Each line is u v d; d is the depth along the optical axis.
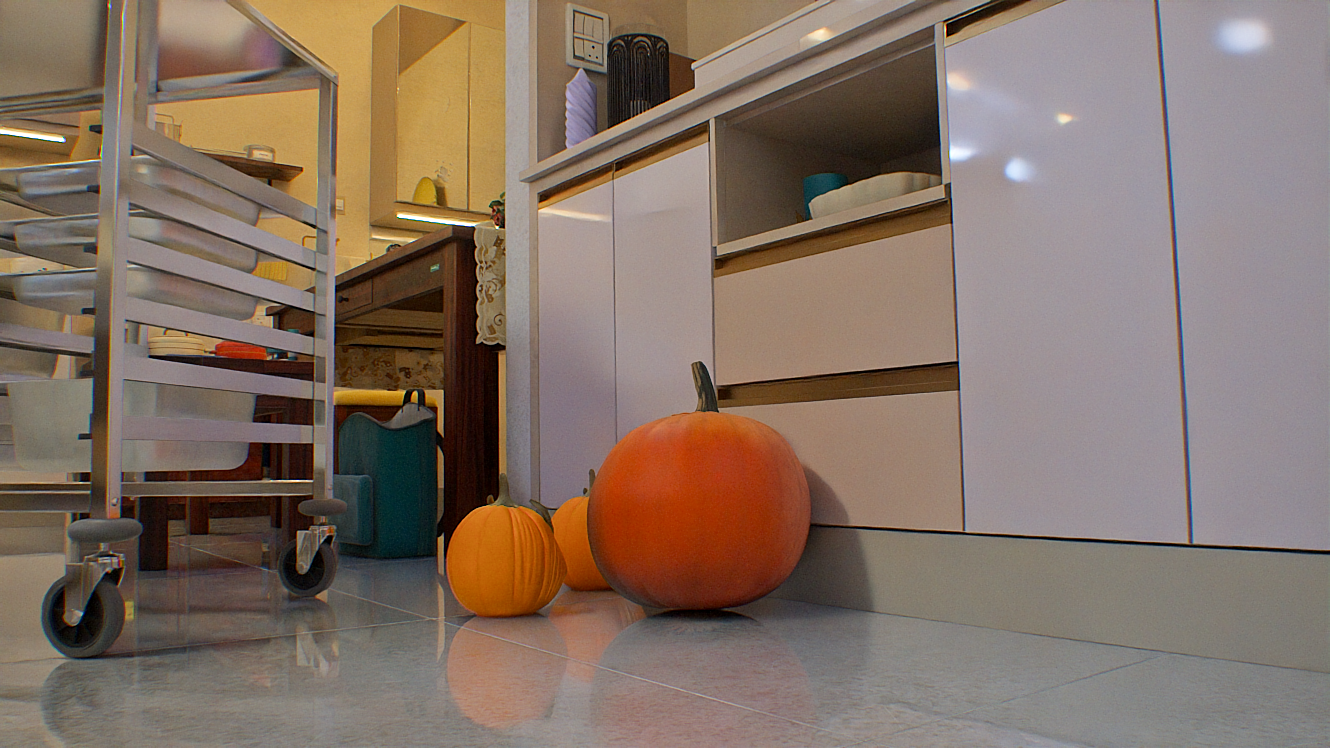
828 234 1.515
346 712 0.888
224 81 1.748
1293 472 0.971
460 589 1.398
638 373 1.861
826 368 1.483
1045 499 1.190
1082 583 1.156
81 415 1.327
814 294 1.508
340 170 4.741
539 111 2.203
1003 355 1.243
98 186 1.168
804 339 1.521
